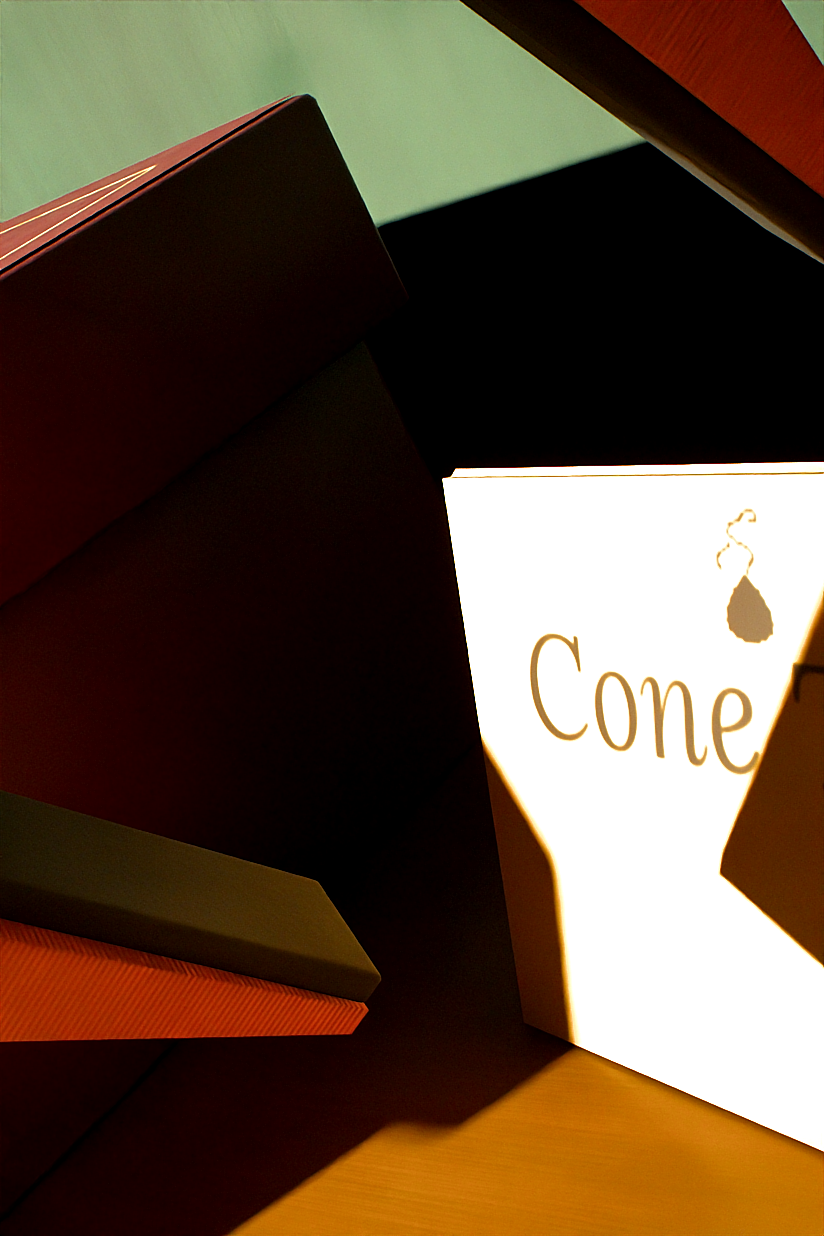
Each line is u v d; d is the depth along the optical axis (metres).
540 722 0.128
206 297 0.162
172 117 0.242
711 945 0.118
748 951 0.115
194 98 0.238
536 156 0.213
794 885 0.109
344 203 0.173
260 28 0.225
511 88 0.210
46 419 0.151
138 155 0.250
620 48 0.073
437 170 0.223
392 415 0.182
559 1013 0.136
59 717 0.156
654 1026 0.126
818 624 0.102
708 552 0.108
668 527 0.111
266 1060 0.155
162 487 0.159
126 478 0.156
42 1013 0.087
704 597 0.110
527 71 0.207
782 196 0.081
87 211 0.162
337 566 0.177
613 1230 0.117
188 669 0.165
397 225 0.231
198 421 0.161
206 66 0.234
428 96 0.217
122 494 0.156
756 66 0.075
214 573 0.167
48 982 0.086
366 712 0.179
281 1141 0.143
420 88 0.217
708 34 0.073
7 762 0.152
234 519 0.169
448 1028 0.146
